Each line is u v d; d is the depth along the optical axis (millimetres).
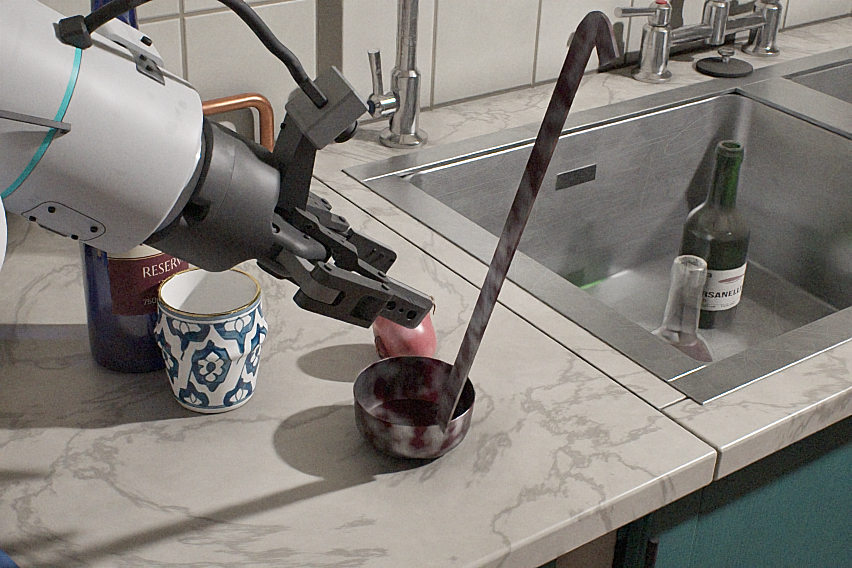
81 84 582
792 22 1744
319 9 1280
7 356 940
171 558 754
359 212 1180
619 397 925
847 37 1721
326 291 661
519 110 1428
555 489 827
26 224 1130
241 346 858
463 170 1312
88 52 592
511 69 1470
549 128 629
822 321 1032
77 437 856
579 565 926
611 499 822
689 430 895
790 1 1722
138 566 747
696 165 1540
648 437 883
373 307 694
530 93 1478
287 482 822
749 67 1566
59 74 575
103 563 748
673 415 908
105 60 598
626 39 1563
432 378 895
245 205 652
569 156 1399
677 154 1509
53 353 946
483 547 774
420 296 735
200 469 830
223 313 842
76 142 583
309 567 752
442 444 835
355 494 814
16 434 856
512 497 818
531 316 1023
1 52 557
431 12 1366
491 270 715
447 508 806
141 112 602
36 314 994
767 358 978
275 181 666
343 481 825
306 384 923
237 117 1276
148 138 603
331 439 865
